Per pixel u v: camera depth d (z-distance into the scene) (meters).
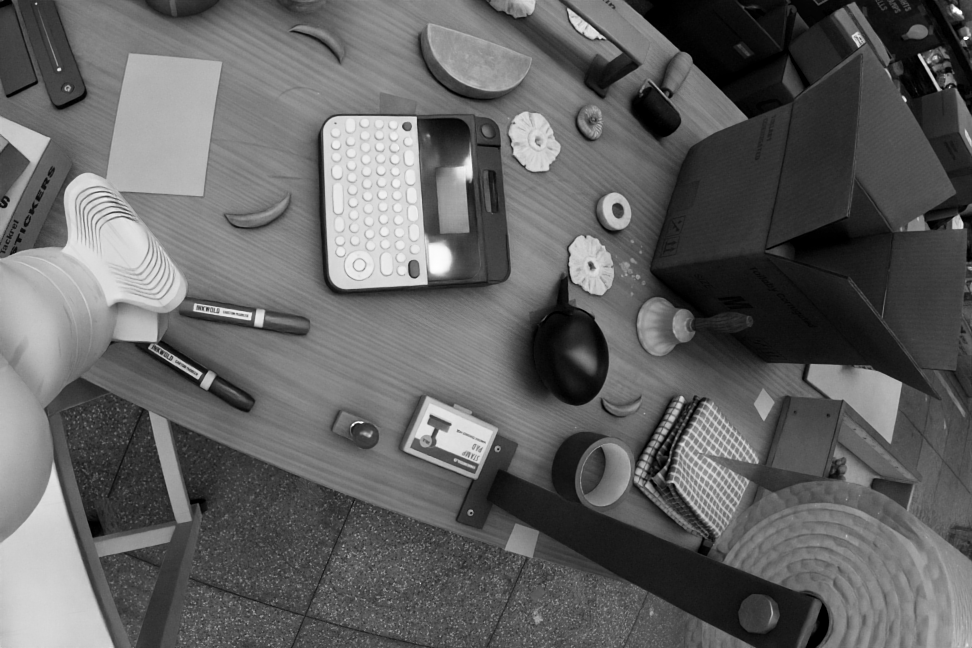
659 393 0.712
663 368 0.716
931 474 3.085
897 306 0.646
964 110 1.388
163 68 0.451
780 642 0.245
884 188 0.639
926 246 0.637
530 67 0.634
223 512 1.222
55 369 0.176
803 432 0.782
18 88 0.384
